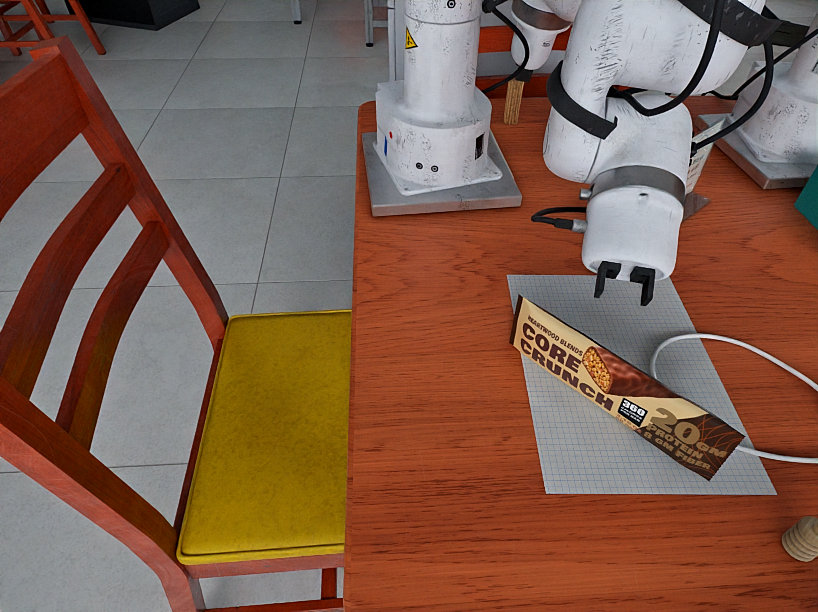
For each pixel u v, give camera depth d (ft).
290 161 7.085
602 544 1.202
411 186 2.082
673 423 1.275
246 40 10.155
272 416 2.563
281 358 2.829
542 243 1.961
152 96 8.407
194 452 2.528
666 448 1.331
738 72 9.378
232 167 6.962
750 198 2.185
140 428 4.221
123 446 4.108
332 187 6.662
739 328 1.674
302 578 3.459
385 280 1.809
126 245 5.812
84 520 3.704
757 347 1.619
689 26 1.225
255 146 7.350
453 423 1.418
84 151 7.198
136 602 3.348
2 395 1.435
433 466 1.330
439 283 1.802
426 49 1.819
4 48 9.719
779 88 2.215
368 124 2.593
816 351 1.611
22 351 1.576
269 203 6.403
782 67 2.374
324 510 2.231
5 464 3.990
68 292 1.888
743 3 1.185
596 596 1.126
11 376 1.508
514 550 1.190
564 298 1.757
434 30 1.769
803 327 1.680
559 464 1.337
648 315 1.707
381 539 1.203
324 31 10.553
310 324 2.993
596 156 1.509
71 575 3.454
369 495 1.275
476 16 1.788
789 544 1.182
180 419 4.283
